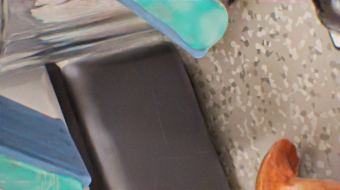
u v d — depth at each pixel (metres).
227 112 0.272
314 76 0.234
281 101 0.248
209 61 0.273
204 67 0.277
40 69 0.240
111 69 0.254
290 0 0.234
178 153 0.260
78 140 0.247
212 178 0.266
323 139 0.237
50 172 0.157
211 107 0.279
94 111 0.246
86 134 0.247
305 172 0.247
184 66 0.286
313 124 0.239
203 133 0.270
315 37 0.229
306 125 0.242
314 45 0.230
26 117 0.166
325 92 0.232
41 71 0.239
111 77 0.253
